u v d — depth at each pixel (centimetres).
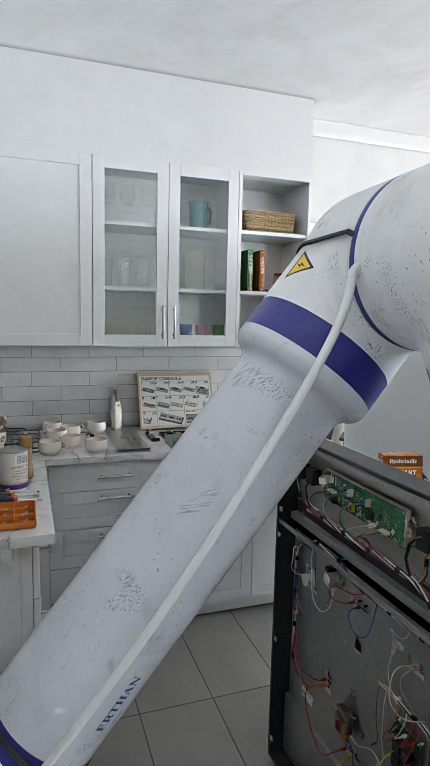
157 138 269.6
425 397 227.3
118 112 262.1
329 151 334.5
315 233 45.1
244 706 218.5
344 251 39.4
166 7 209.5
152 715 212.5
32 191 252.8
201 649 255.4
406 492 130.1
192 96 272.7
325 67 256.4
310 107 294.1
